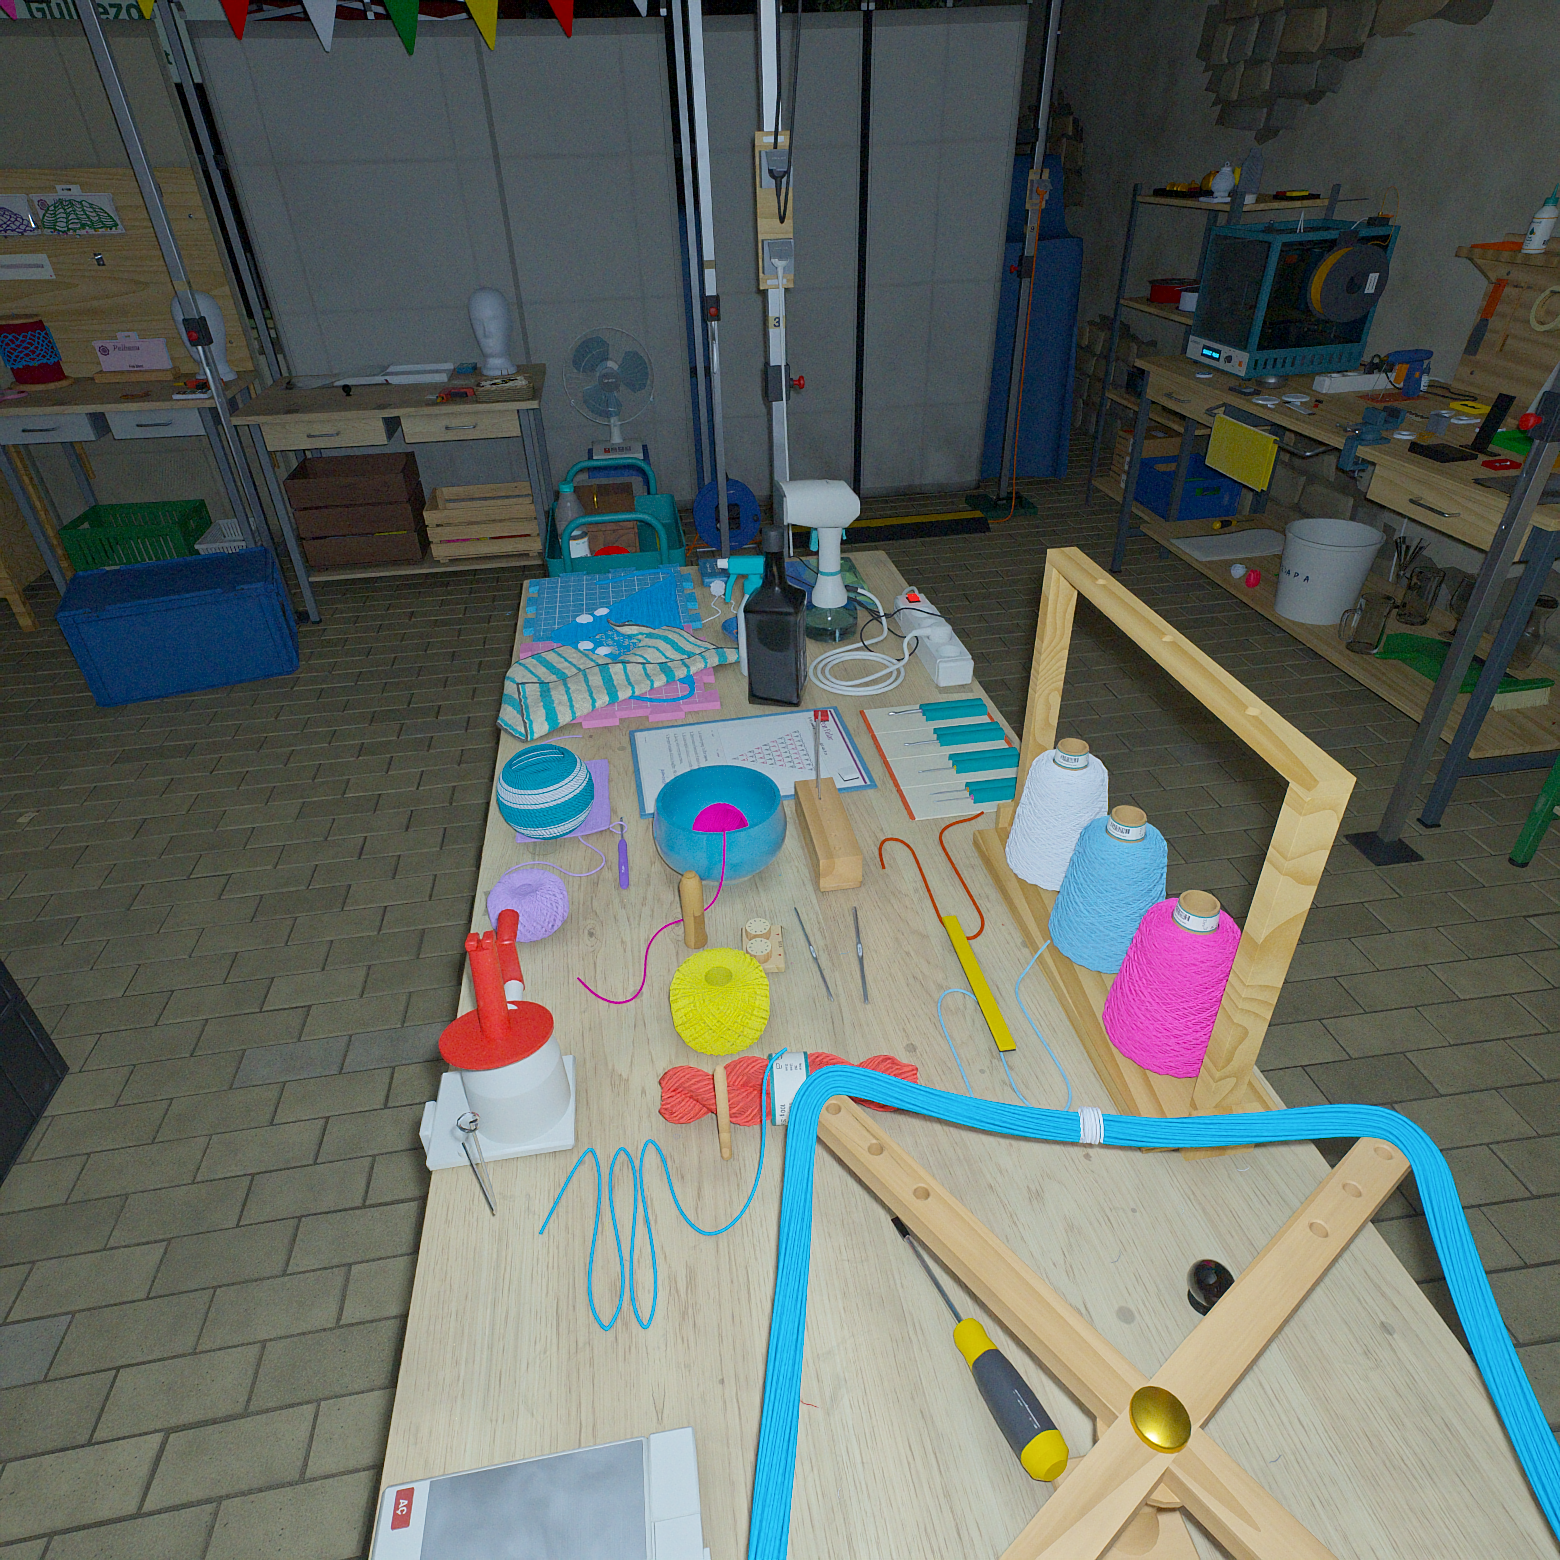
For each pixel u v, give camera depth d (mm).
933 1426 673
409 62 3426
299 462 4040
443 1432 680
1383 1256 764
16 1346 1495
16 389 3517
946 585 3831
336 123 3484
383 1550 611
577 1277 766
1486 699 2245
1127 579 3819
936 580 3876
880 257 3938
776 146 2054
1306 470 3812
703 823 1145
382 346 3870
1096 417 5430
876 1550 617
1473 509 2208
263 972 2137
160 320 3637
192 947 2217
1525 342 2693
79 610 3011
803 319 4029
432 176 3605
